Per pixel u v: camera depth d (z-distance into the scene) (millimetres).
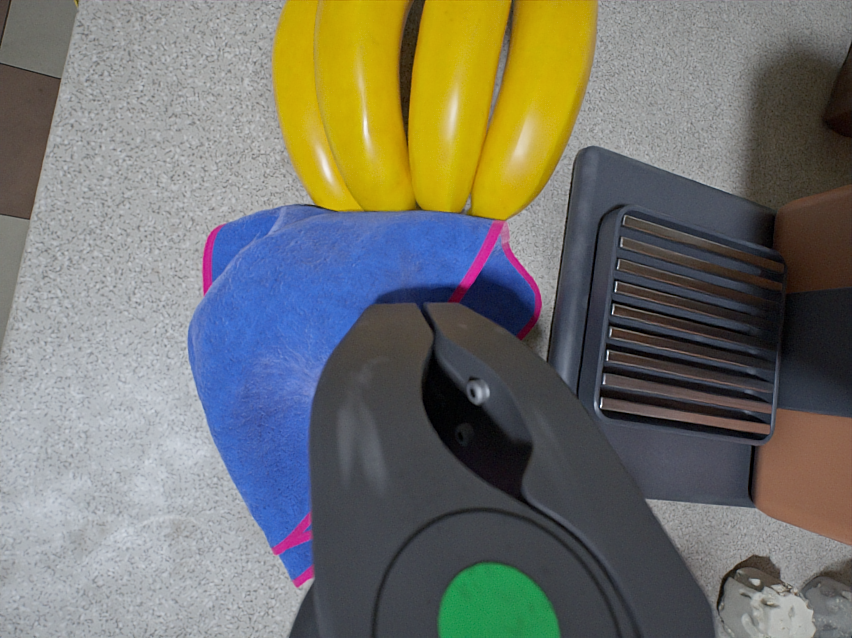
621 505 87
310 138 204
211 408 180
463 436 129
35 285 196
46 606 192
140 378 206
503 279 263
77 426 198
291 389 195
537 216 275
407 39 255
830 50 367
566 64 179
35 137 947
